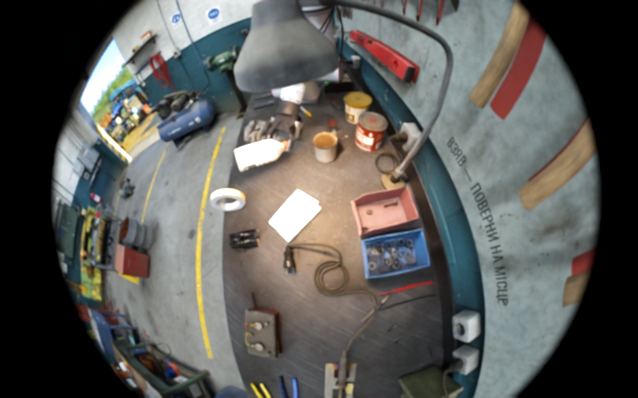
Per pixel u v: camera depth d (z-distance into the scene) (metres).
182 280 1.181
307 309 0.393
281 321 0.377
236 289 0.416
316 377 0.289
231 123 2.138
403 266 0.427
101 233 1.093
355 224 0.494
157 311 0.952
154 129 2.678
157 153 2.125
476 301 0.227
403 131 0.457
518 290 0.105
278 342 0.340
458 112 0.229
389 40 0.352
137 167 2.076
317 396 0.249
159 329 0.837
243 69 0.131
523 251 0.114
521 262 0.114
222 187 1.637
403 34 0.276
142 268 1.061
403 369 0.278
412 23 0.112
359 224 0.453
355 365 0.304
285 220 0.495
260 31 0.105
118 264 0.732
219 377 0.713
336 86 0.776
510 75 0.080
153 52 0.714
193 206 1.554
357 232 0.484
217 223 1.457
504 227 0.161
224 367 0.794
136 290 1.007
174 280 1.170
